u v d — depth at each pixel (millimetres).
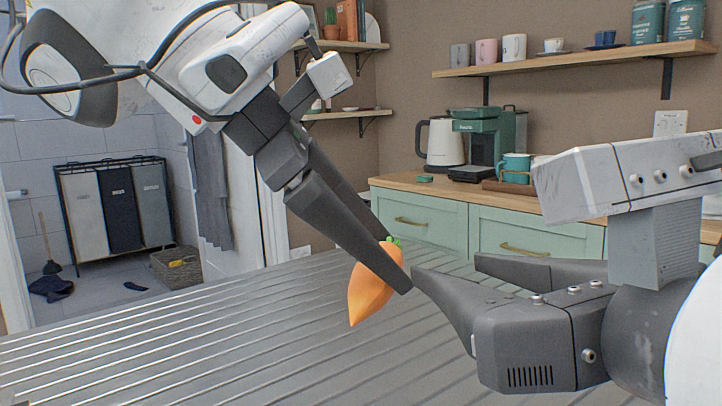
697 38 1140
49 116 3439
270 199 2080
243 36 262
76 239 3331
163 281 3121
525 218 1196
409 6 2081
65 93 327
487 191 1345
